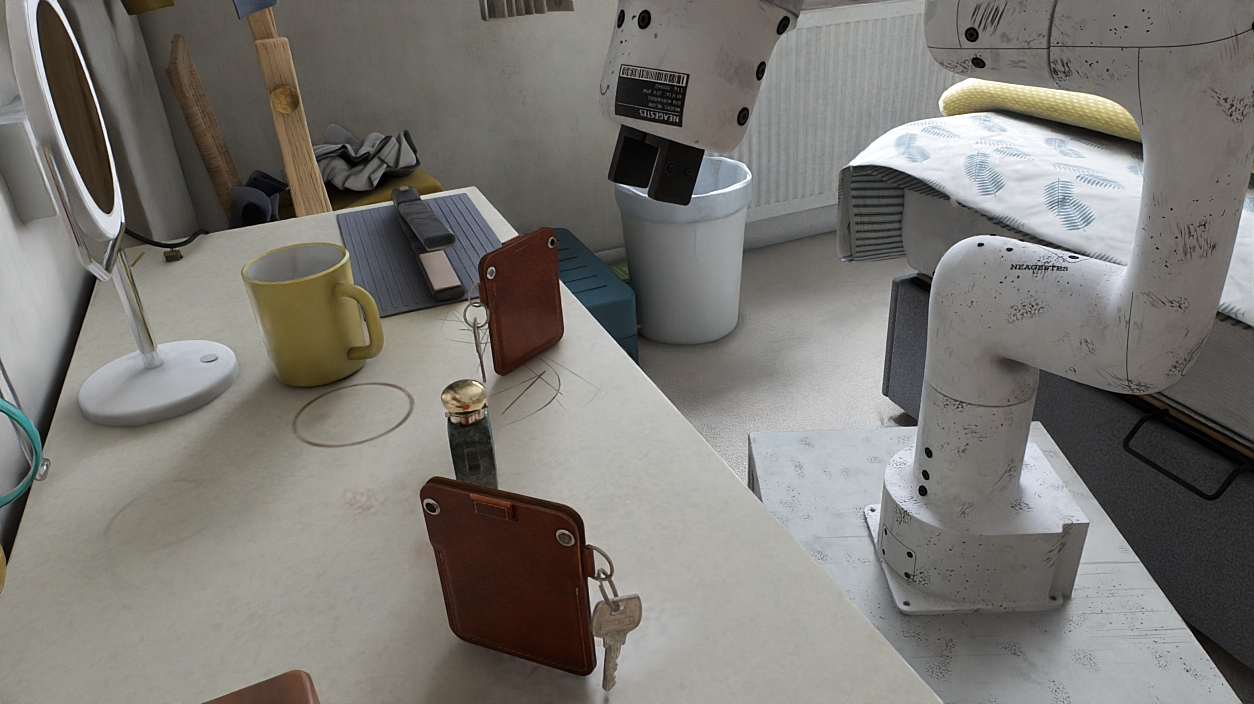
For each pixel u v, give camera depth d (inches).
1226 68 16.07
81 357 30.14
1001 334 22.82
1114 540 28.96
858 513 30.89
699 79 12.54
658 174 13.50
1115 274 21.26
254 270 27.23
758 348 89.73
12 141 29.29
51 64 22.08
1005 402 24.12
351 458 23.91
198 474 23.60
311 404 26.55
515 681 16.93
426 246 31.29
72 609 19.26
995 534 25.26
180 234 70.76
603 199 102.56
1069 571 26.39
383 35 85.59
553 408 25.64
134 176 55.69
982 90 68.82
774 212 108.25
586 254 91.78
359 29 84.50
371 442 24.55
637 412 25.21
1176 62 16.26
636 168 14.56
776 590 18.71
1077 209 51.61
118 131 53.83
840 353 87.92
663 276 87.20
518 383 27.02
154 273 36.68
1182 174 17.29
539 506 15.36
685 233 84.19
